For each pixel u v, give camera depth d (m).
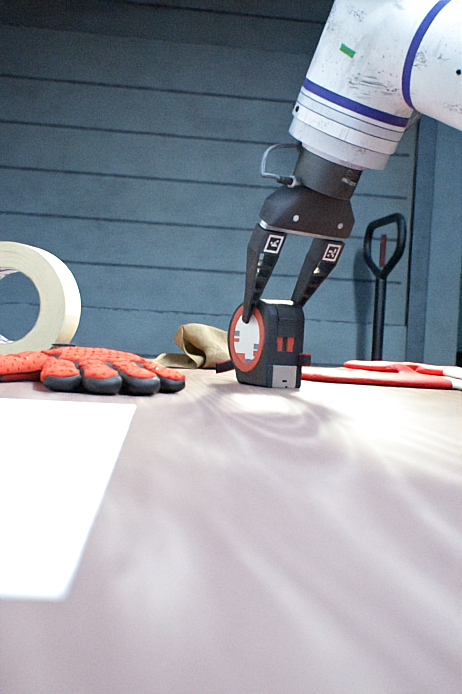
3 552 0.206
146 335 2.947
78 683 0.135
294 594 0.187
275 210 0.818
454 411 0.696
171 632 0.159
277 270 3.055
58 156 2.942
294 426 0.520
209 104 3.007
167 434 0.449
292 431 0.493
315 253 0.883
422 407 0.719
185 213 3.006
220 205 3.021
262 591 0.188
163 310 3.005
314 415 0.597
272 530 0.245
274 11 3.081
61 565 0.198
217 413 0.574
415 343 3.056
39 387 0.709
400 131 0.799
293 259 3.062
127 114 2.969
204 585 0.190
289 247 3.059
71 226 2.954
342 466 0.372
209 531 0.240
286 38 3.089
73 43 2.938
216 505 0.276
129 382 0.674
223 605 0.177
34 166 2.932
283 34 3.087
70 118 2.944
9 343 0.923
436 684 0.142
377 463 0.387
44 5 2.972
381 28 0.739
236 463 0.364
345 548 0.229
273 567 0.207
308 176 0.818
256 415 0.575
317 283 0.902
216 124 3.012
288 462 0.375
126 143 2.972
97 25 2.998
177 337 1.194
